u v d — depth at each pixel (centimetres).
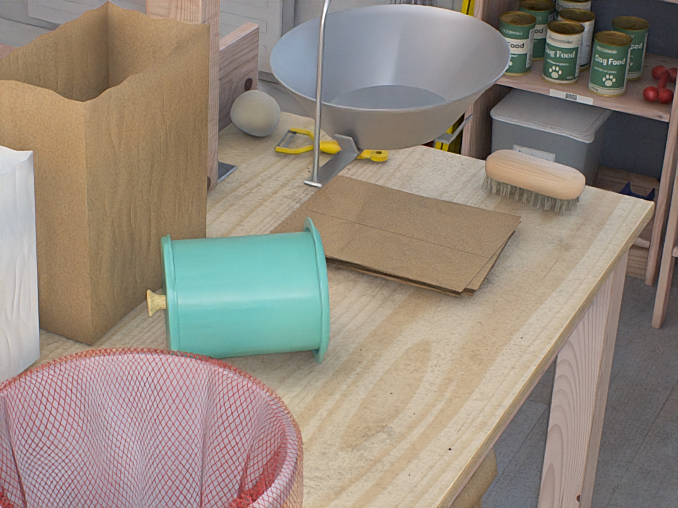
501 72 169.2
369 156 199.1
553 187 188.6
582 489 207.2
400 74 183.2
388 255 175.8
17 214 147.6
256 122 201.1
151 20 167.3
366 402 154.6
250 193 191.0
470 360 161.9
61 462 119.3
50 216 156.7
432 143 362.9
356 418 152.2
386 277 174.0
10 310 150.8
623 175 361.6
